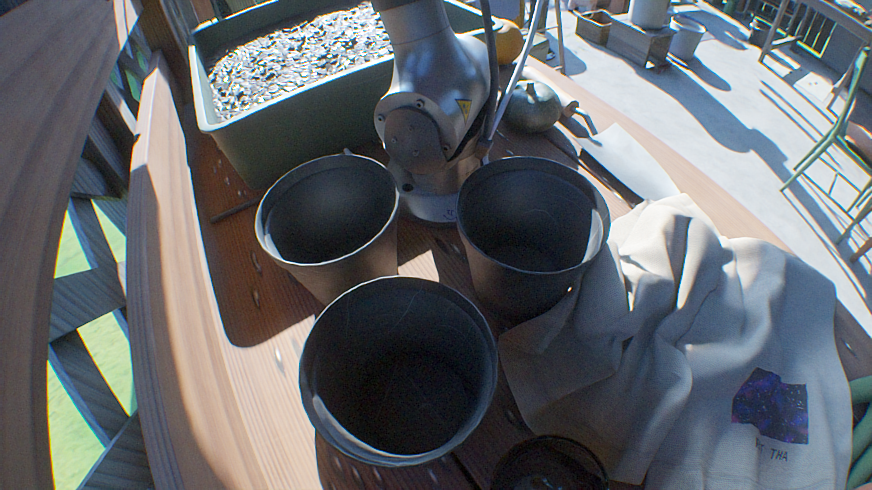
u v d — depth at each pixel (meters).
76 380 0.144
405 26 0.224
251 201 0.358
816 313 0.261
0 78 0.079
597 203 0.242
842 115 1.123
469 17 0.429
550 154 0.398
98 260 0.219
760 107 2.118
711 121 1.955
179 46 0.449
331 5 0.570
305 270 0.213
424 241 0.331
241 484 0.166
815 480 0.170
